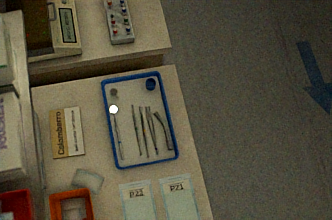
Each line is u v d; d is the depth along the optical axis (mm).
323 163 2267
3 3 1461
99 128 1315
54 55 1367
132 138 1306
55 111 1318
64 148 1277
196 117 2322
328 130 2338
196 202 1247
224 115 2336
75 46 1353
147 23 1462
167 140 1293
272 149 2280
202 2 2599
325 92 2423
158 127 1324
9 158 790
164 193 1251
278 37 2540
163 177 1270
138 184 1257
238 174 2219
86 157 1279
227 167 2230
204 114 2331
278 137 2307
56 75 1442
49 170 1258
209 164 2231
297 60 2489
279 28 2564
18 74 925
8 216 775
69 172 1259
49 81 1468
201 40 2500
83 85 1364
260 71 2448
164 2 2584
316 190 2210
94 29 1442
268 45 2515
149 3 1492
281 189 2203
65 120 1309
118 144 1296
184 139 1317
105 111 1336
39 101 1336
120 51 1416
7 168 783
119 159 1280
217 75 2422
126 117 1330
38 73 1405
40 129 1303
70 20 1385
